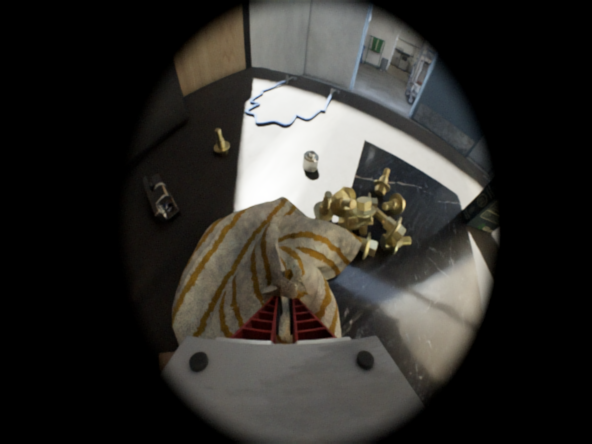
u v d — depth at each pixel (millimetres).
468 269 227
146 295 145
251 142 318
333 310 133
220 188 244
